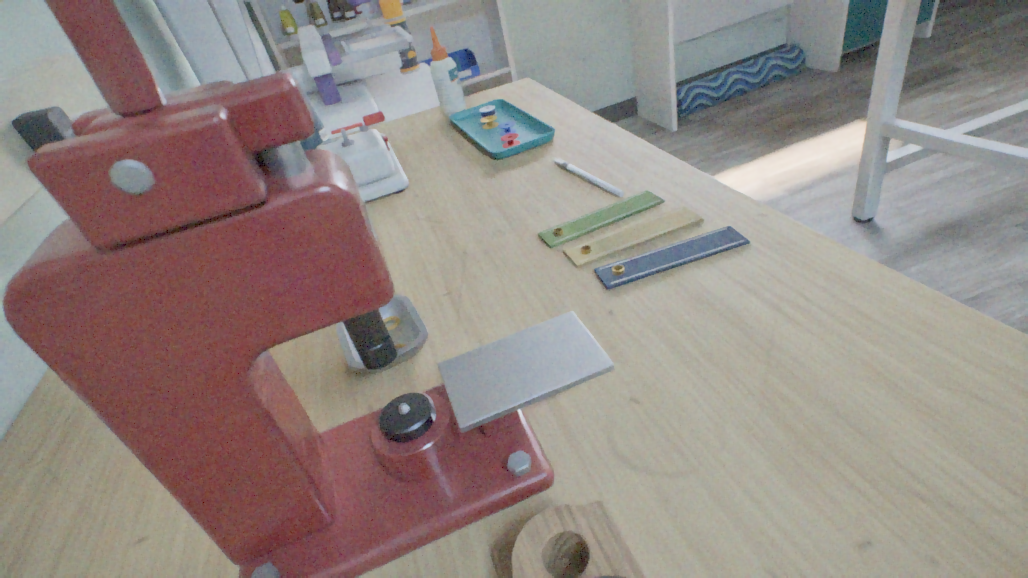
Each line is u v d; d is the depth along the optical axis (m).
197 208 0.212
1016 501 0.277
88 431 0.461
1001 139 2.175
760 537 0.282
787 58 3.046
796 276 0.434
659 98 2.913
